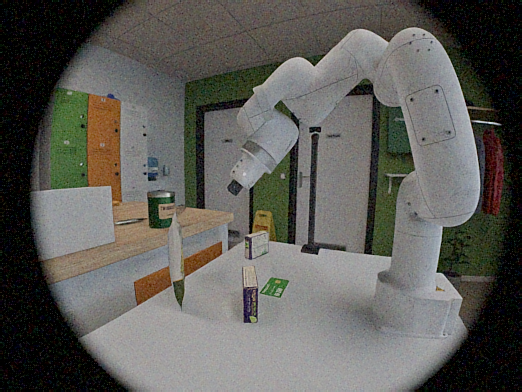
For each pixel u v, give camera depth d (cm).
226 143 314.5
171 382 23.7
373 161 227.4
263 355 29.7
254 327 35.8
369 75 35.5
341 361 28.3
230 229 324.6
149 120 272.9
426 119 23.2
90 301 42.2
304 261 64.7
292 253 70.9
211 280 51.9
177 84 310.3
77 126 156.9
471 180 22.2
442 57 21.8
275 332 34.7
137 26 174.5
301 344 32.0
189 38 204.8
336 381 24.9
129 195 208.7
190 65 265.5
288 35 202.3
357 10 158.2
